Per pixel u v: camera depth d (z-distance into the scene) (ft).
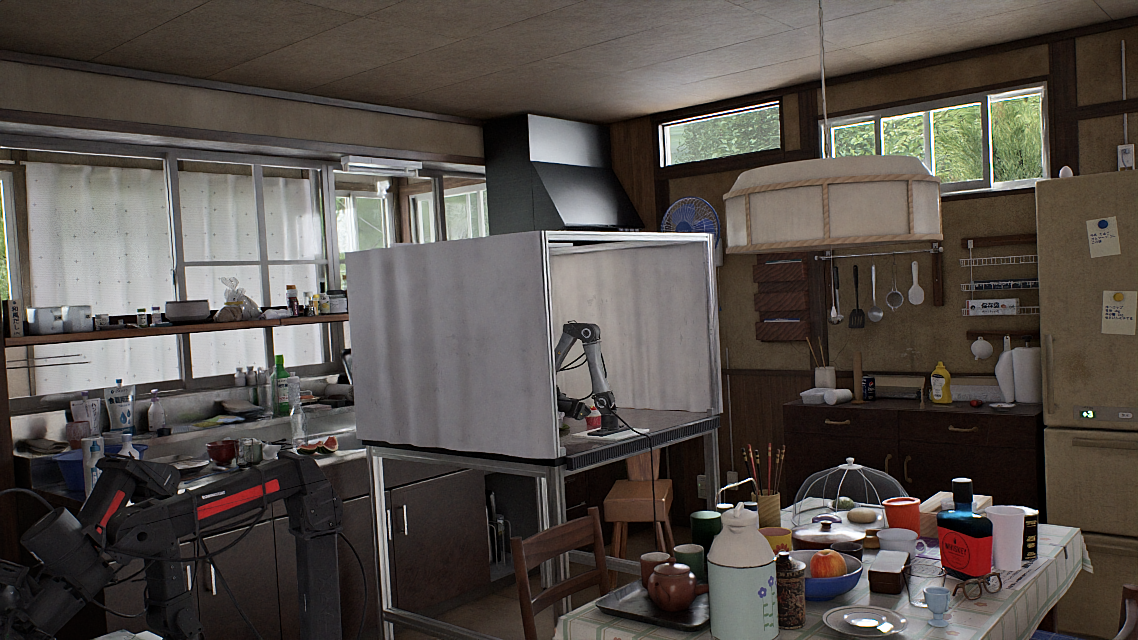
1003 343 13.775
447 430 10.646
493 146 17.068
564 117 17.379
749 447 8.694
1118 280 10.607
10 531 10.996
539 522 14.387
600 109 16.791
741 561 5.736
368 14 10.424
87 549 3.774
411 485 13.012
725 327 16.899
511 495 15.470
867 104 14.881
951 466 12.911
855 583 6.556
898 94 14.545
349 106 14.839
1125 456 10.682
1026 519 7.245
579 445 10.415
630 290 13.186
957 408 13.125
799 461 14.440
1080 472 11.001
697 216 17.130
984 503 8.318
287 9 10.081
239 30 10.749
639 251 13.082
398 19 10.669
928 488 13.143
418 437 10.960
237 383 14.033
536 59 12.882
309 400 14.419
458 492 13.704
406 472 12.946
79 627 10.253
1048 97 13.141
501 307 9.955
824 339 15.626
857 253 15.161
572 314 13.988
